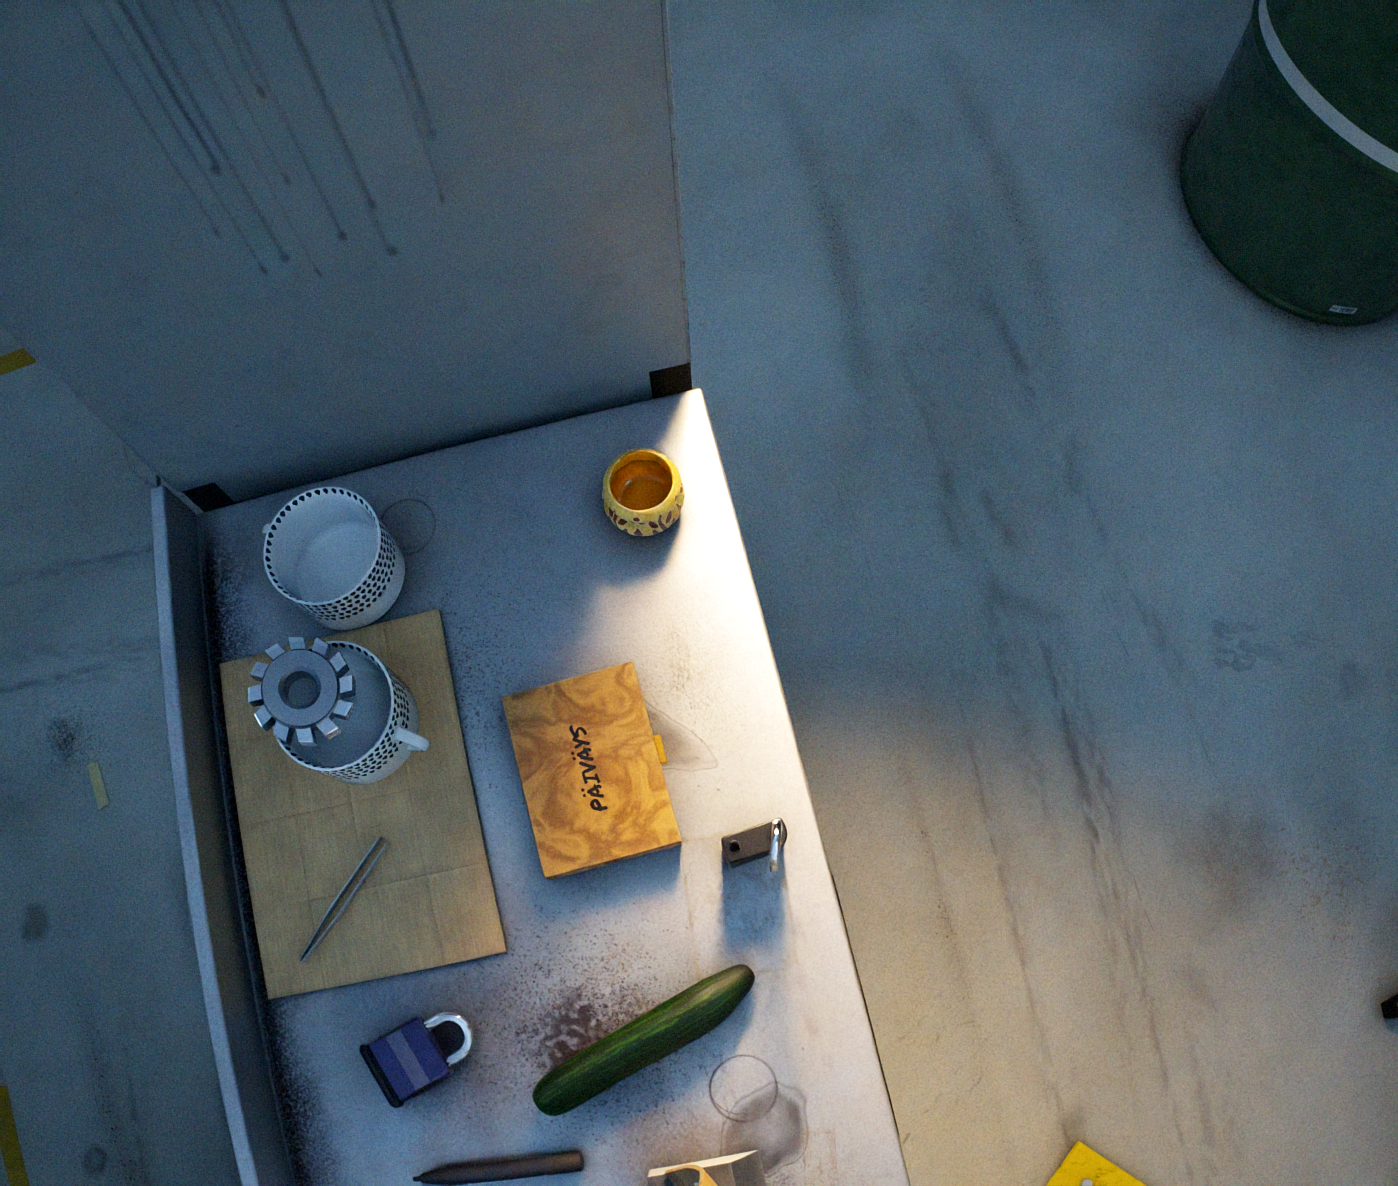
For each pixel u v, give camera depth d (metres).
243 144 0.612
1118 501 1.890
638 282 0.864
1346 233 1.744
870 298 2.027
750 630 0.944
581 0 0.579
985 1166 1.564
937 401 1.958
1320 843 1.692
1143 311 2.008
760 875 0.882
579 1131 0.823
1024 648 1.815
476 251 0.776
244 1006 0.833
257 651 0.952
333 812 0.901
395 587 0.947
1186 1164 1.545
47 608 1.893
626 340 0.941
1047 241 2.060
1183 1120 1.568
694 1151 0.816
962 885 1.701
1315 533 1.861
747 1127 0.821
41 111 0.528
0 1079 1.625
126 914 1.718
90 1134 1.599
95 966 1.691
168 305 0.731
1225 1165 1.539
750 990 0.854
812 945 0.863
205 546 0.985
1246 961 1.641
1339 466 1.900
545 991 0.858
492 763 0.916
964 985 1.653
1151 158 2.124
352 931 0.871
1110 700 1.783
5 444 2.006
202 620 0.956
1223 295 2.017
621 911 0.876
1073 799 1.735
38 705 1.836
